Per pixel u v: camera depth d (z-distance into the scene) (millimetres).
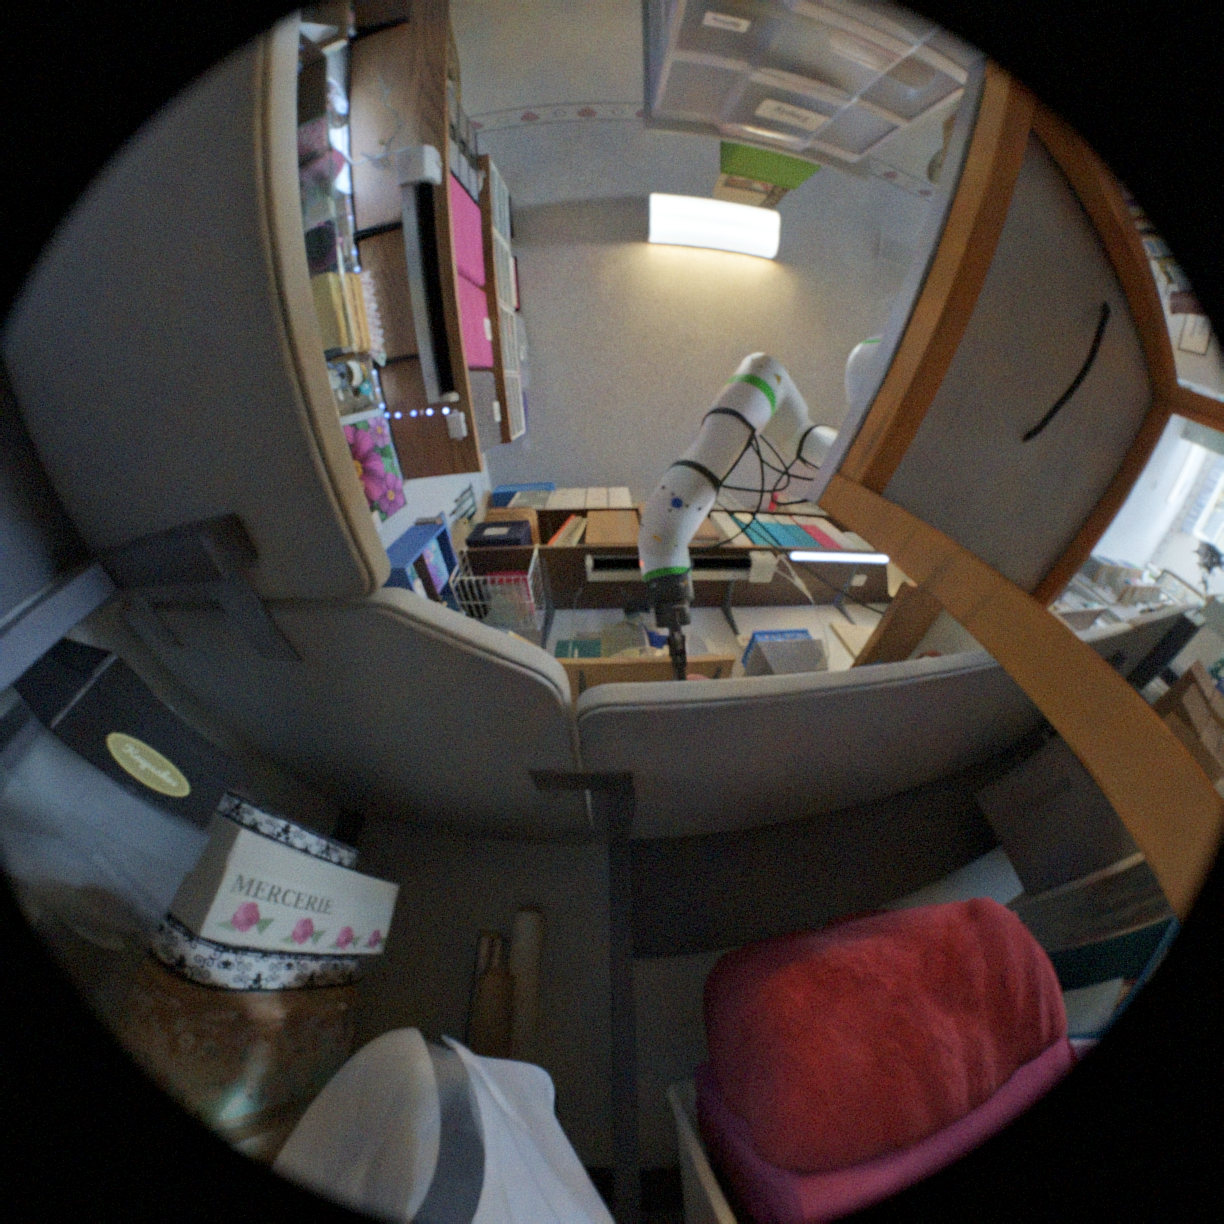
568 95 497
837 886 432
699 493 512
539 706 248
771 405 555
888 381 122
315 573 167
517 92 457
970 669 254
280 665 228
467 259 624
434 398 742
